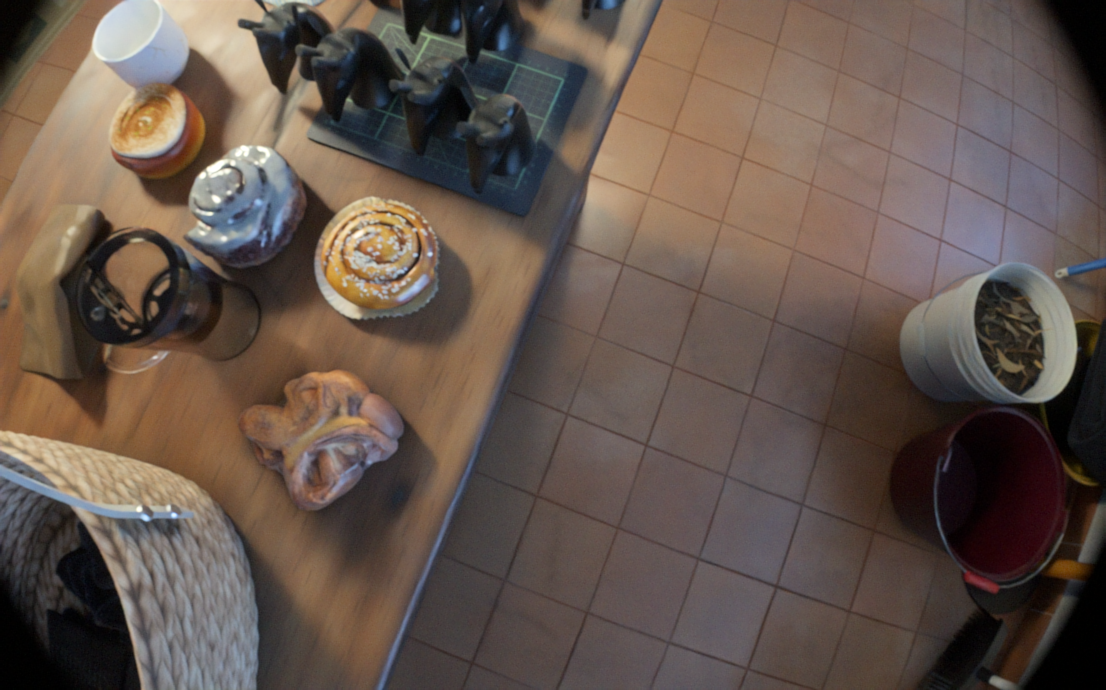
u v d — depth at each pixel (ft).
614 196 4.392
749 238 4.337
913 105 4.637
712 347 4.153
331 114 1.568
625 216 4.359
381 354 1.536
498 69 1.716
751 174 4.453
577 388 4.081
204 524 1.245
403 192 1.638
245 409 1.499
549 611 3.754
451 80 1.447
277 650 1.366
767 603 3.778
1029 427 3.380
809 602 3.780
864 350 4.166
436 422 1.499
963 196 4.461
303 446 1.363
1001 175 4.519
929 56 4.761
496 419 4.020
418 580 1.415
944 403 4.089
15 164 4.411
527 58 1.725
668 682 3.661
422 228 1.514
